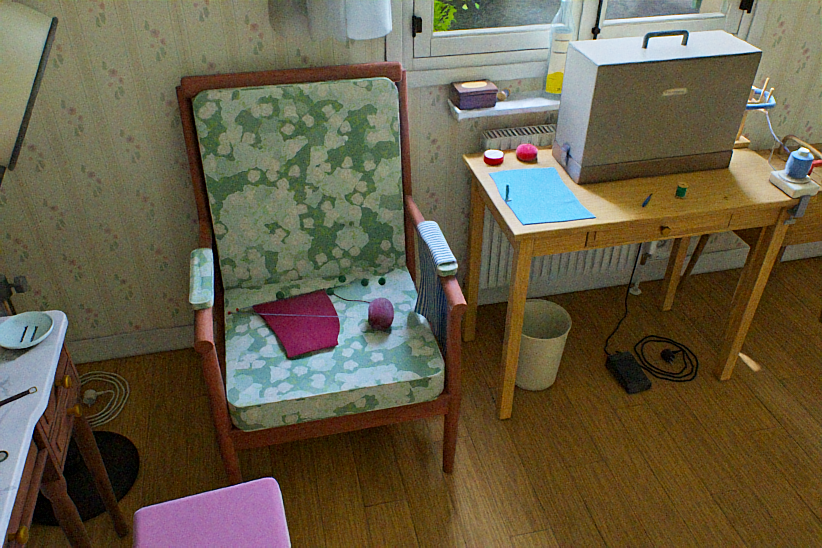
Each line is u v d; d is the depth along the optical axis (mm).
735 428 2232
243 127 1905
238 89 1872
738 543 1902
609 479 2068
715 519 1961
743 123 2163
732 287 2840
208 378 1669
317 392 1752
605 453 2146
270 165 1964
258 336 1915
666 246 2565
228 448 1779
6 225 2111
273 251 2069
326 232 2087
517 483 2054
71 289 2288
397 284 2114
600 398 2333
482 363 2467
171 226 2239
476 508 1983
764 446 2174
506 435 2201
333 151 1990
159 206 2189
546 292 2774
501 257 2500
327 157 1992
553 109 2172
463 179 2391
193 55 1949
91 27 1849
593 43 1930
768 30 2330
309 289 2088
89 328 2391
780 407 2307
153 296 2376
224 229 2013
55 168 2044
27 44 1296
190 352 2505
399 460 2119
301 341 1878
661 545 1894
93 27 1850
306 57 2025
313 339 1881
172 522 1412
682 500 2011
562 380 2401
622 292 2808
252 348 1876
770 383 2397
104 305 2352
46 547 1880
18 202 2078
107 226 2188
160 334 2459
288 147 1961
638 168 2010
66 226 2157
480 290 2687
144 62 1930
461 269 2620
